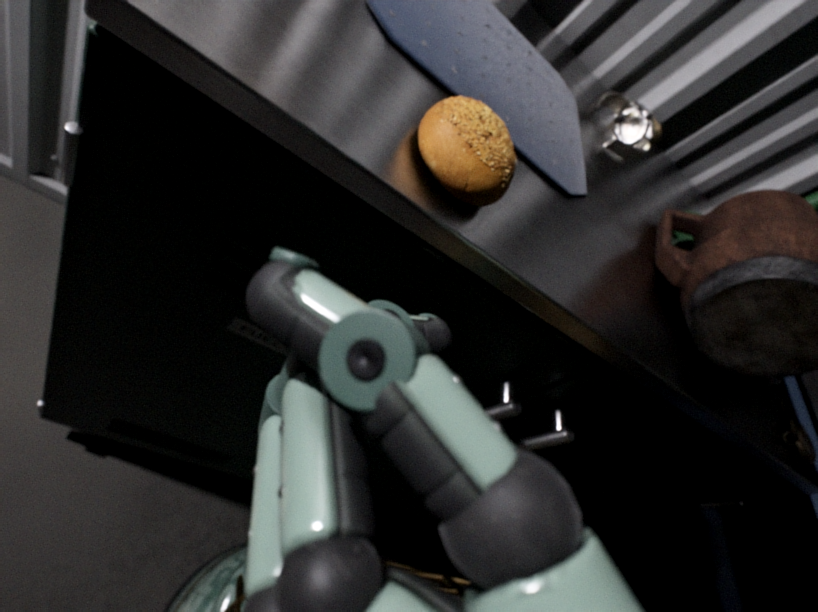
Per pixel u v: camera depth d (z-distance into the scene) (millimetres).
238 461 814
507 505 56
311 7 276
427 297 334
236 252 324
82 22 676
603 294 372
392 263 309
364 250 302
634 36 590
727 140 685
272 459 85
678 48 594
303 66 250
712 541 1773
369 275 323
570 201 403
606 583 54
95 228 325
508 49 439
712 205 782
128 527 855
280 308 68
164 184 279
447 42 362
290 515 63
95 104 239
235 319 401
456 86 342
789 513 1973
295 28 259
